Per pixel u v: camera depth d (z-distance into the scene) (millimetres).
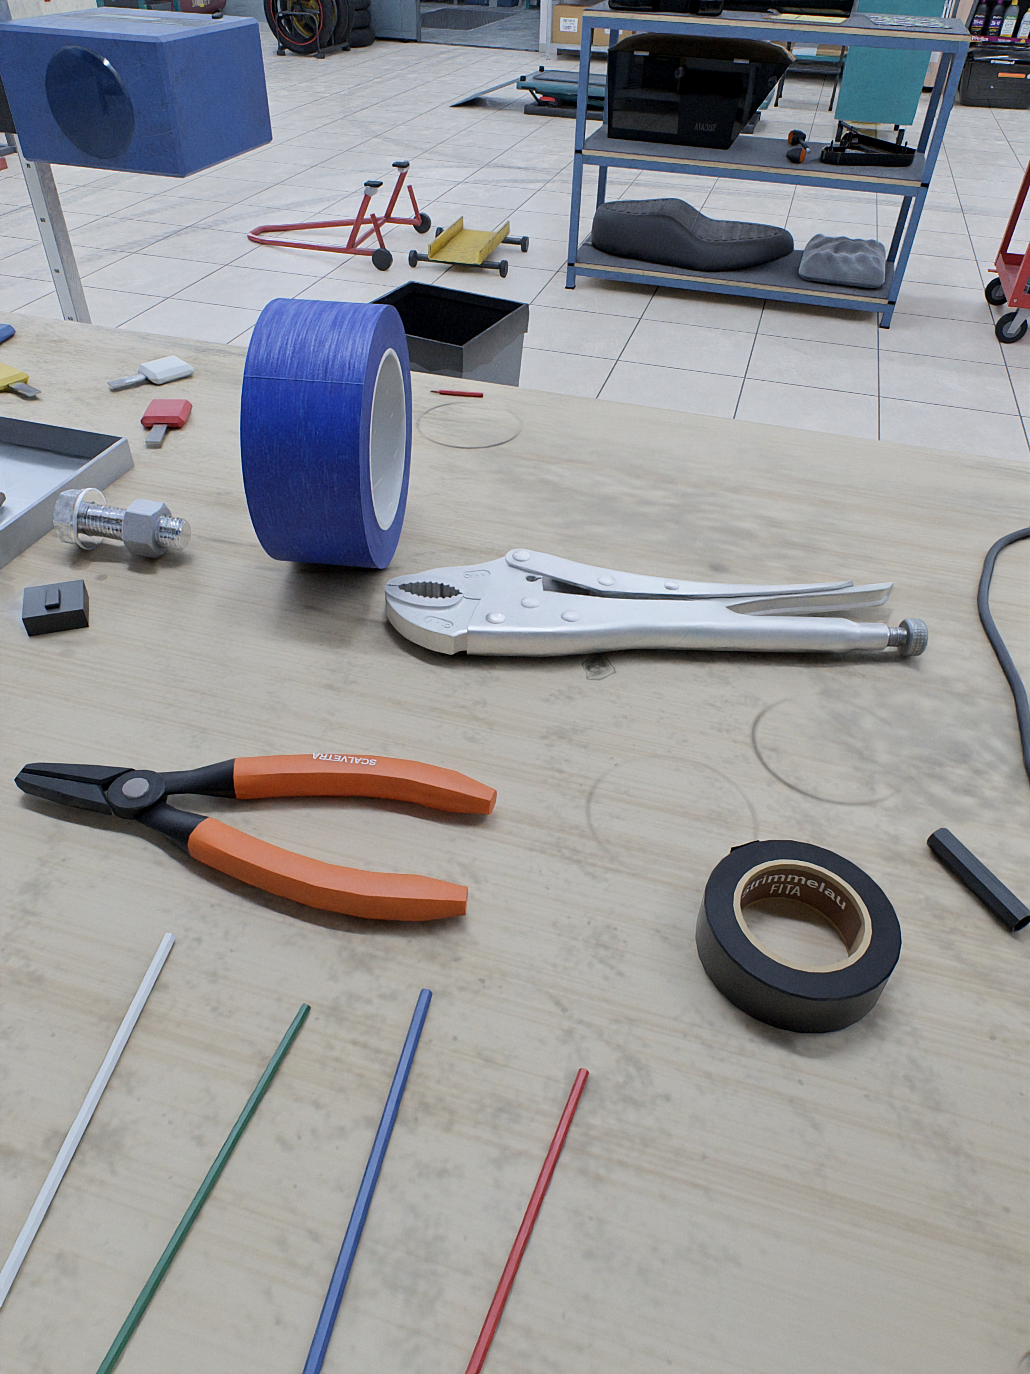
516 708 387
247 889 314
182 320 3182
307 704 385
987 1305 227
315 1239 234
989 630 432
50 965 290
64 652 405
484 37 9209
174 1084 263
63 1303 222
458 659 410
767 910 314
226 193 4454
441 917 302
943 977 296
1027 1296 229
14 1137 251
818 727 384
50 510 476
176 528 449
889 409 2805
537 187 4724
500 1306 222
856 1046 278
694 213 3574
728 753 370
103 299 3313
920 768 367
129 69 1657
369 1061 270
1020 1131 260
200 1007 281
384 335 408
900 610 448
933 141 2952
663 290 3572
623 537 491
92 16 1800
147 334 685
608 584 426
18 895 309
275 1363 214
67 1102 258
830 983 272
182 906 308
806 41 2884
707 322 3322
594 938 303
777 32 2890
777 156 3239
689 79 3199
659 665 411
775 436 588
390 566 464
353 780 338
